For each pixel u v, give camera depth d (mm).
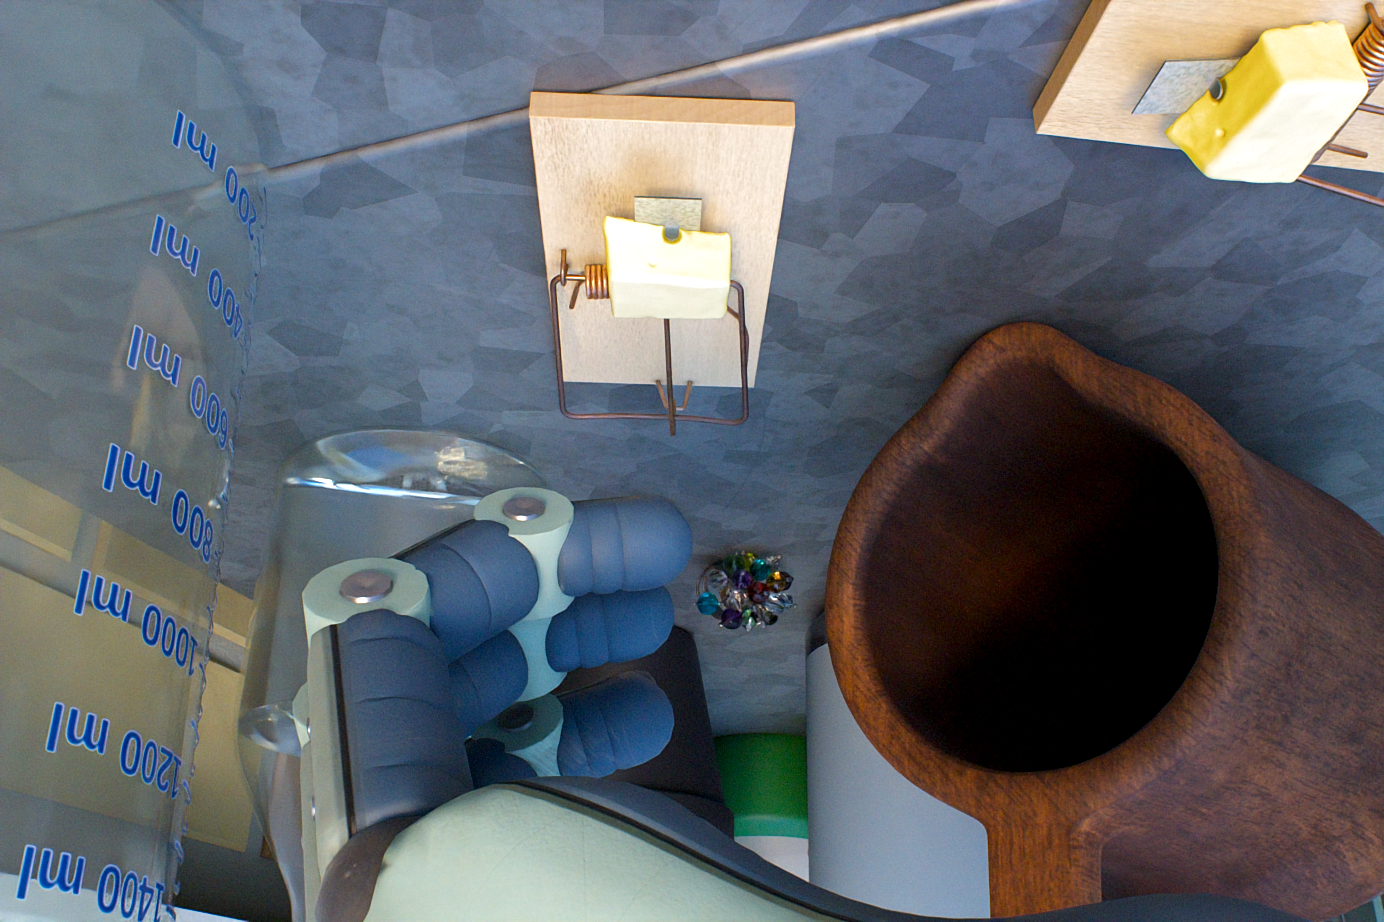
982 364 318
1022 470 345
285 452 388
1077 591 411
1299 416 359
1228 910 84
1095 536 392
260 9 230
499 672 155
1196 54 228
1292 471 389
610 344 317
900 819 434
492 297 311
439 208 281
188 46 238
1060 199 275
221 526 225
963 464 332
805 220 283
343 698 118
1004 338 315
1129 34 224
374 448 361
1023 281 302
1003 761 365
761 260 285
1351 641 292
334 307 316
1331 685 286
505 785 98
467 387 351
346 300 313
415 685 120
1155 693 434
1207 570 415
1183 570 416
